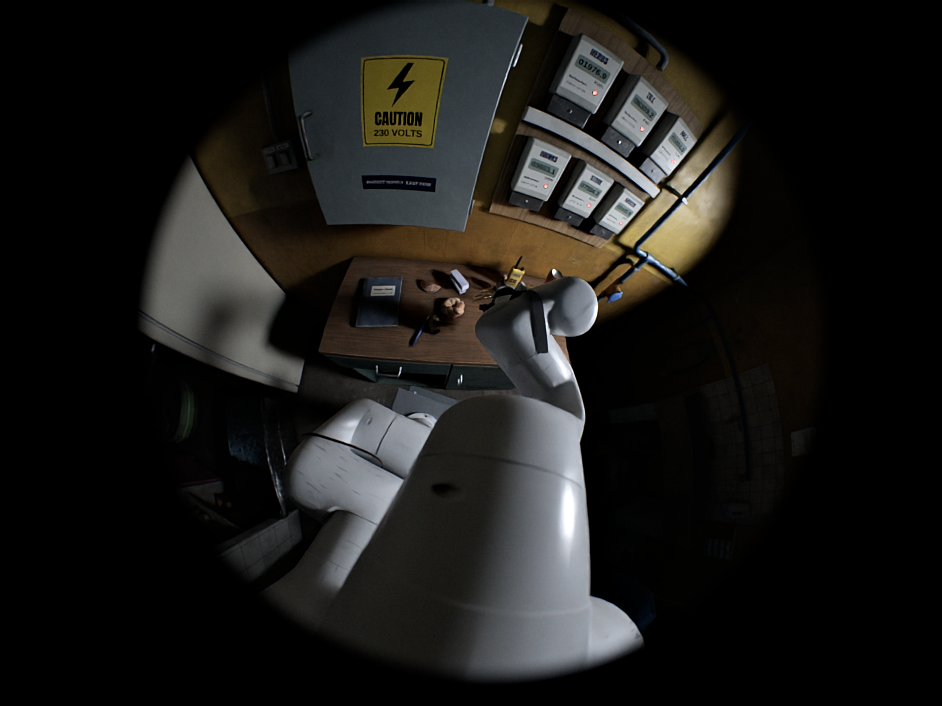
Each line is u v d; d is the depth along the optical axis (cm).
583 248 73.7
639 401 165.2
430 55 10.3
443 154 30.5
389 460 19.8
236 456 41.0
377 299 63.7
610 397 170.5
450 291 75.6
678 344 128.0
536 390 20.0
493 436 6.0
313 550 5.3
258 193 28.2
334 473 12.0
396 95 16.4
